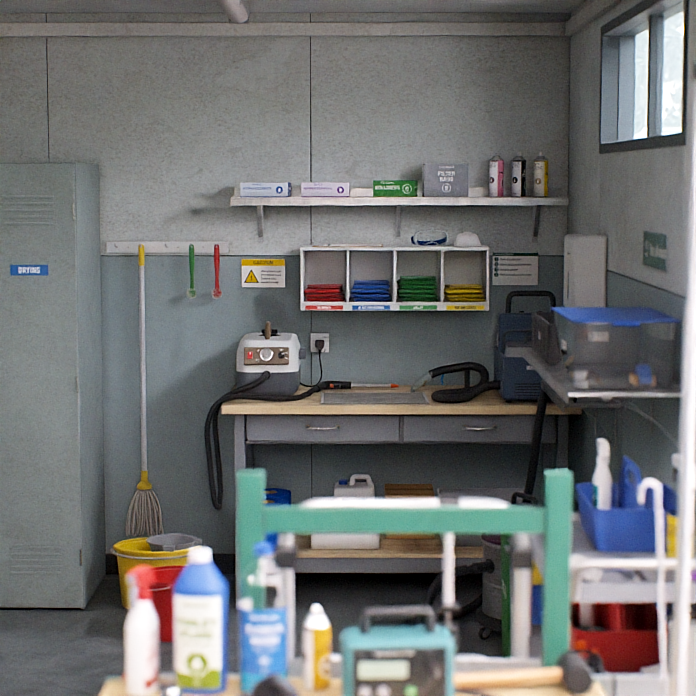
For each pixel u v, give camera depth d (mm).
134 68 7050
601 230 6144
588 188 6486
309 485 7252
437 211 7112
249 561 3028
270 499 6835
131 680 2909
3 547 6656
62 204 6498
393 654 2763
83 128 7080
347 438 6614
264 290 7155
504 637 5702
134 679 2907
